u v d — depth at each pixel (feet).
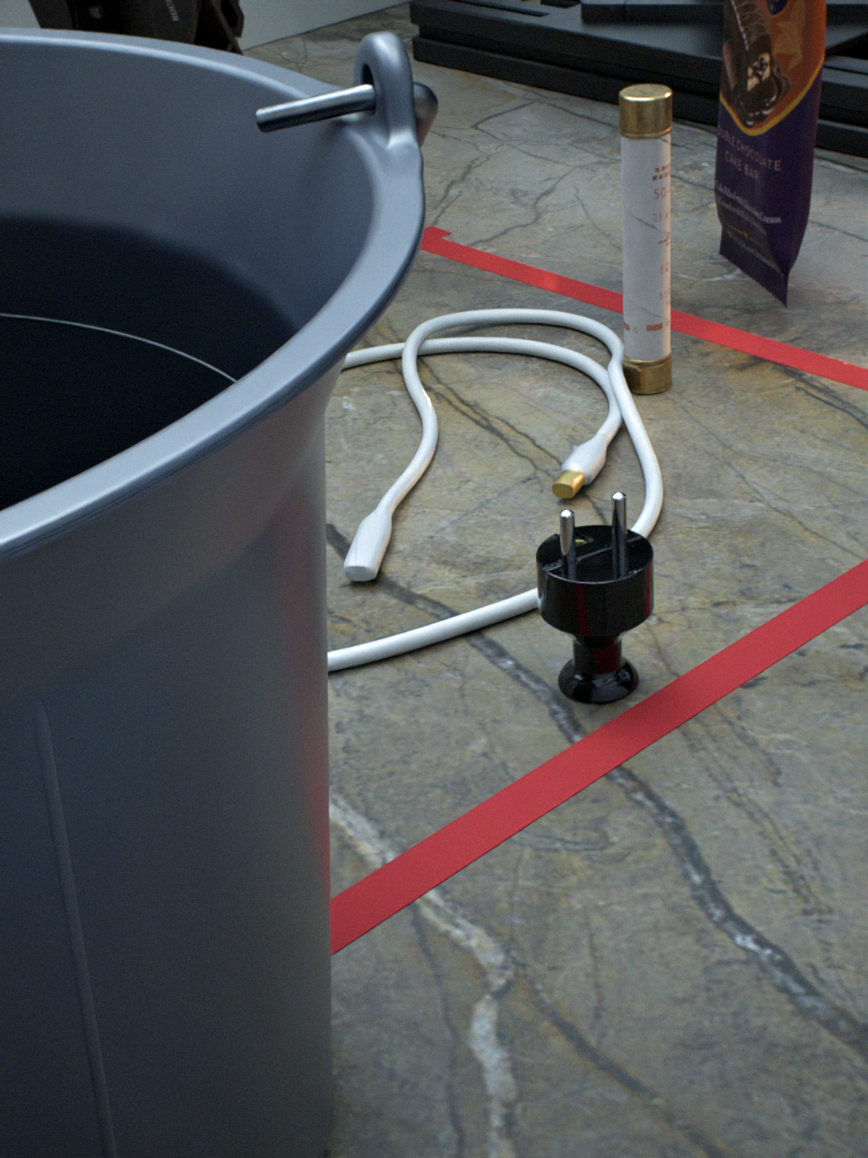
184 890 1.006
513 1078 1.446
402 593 2.104
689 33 3.545
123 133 1.393
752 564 2.100
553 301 2.834
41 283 1.475
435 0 4.025
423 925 1.608
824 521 2.173
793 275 2.846
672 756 1.794
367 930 1.606
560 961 1.556
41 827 0.888
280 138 1.257
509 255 3.020
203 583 0.927
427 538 2.213
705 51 3.427
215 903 1.041
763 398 2.477
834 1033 1.463
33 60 1.429
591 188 3.276
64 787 0.889
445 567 2.149
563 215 3.166
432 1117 1.418
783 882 1.622
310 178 1.212
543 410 2.499
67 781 0.889
